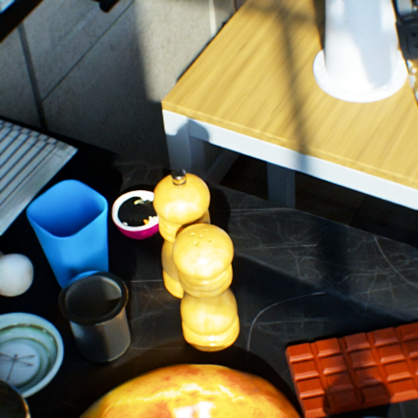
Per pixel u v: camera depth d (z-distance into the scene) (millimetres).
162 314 1013
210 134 1426
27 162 1158
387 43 1358
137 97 1828
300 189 2395
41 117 1571
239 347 981
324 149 1342
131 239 1081
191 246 899
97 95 1700
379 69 1383
